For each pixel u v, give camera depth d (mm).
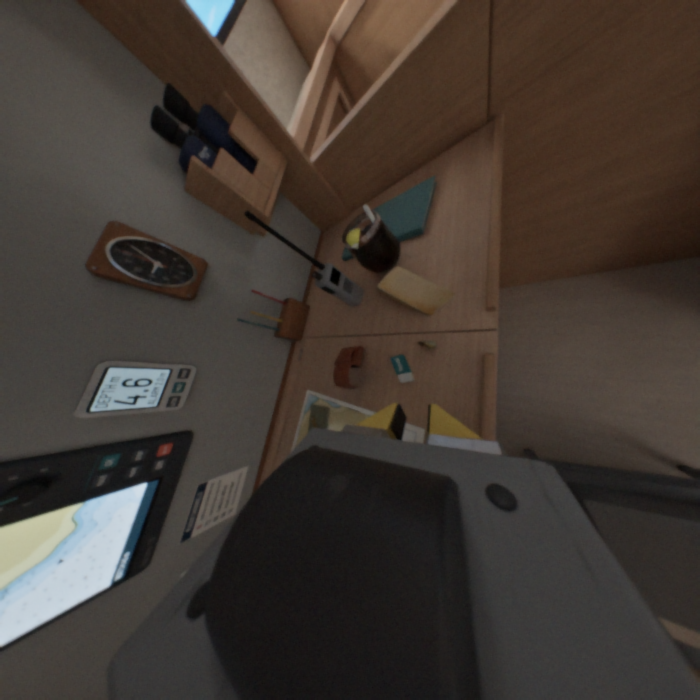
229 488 405
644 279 619
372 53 580
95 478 251
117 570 271
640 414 556
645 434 542
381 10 509
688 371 525
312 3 560
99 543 257
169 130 274
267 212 366
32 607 219
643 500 427
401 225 362
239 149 347
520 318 804
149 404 293
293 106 637
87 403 247
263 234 437
